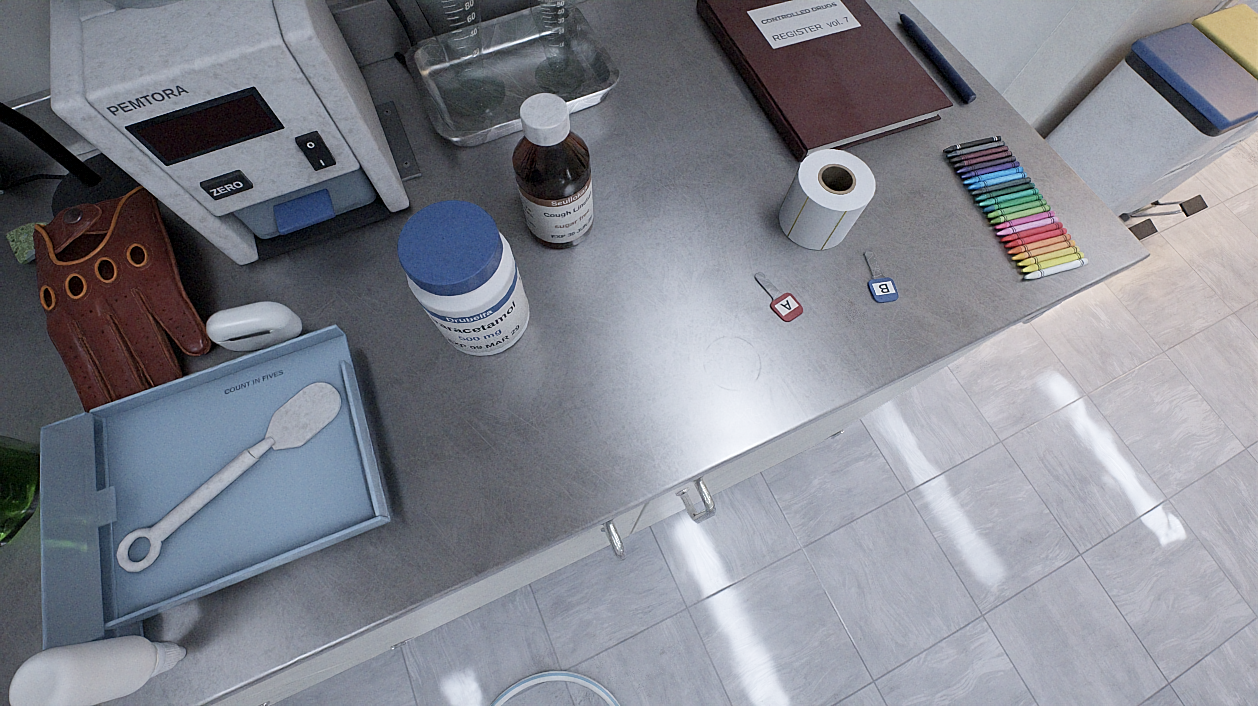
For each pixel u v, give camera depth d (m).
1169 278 1.535
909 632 1.168
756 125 0.514
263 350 0.380
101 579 0.348
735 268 0.452
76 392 0.400
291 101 0.338
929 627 1.172
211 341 0.418
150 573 0.334
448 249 0.328
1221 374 1.419
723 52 0.552
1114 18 1.179
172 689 0.327
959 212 0.479
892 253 0.461
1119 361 1.429
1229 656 1.154
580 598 1.185
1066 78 1.321
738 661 1.142
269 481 0.358
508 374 0.412
